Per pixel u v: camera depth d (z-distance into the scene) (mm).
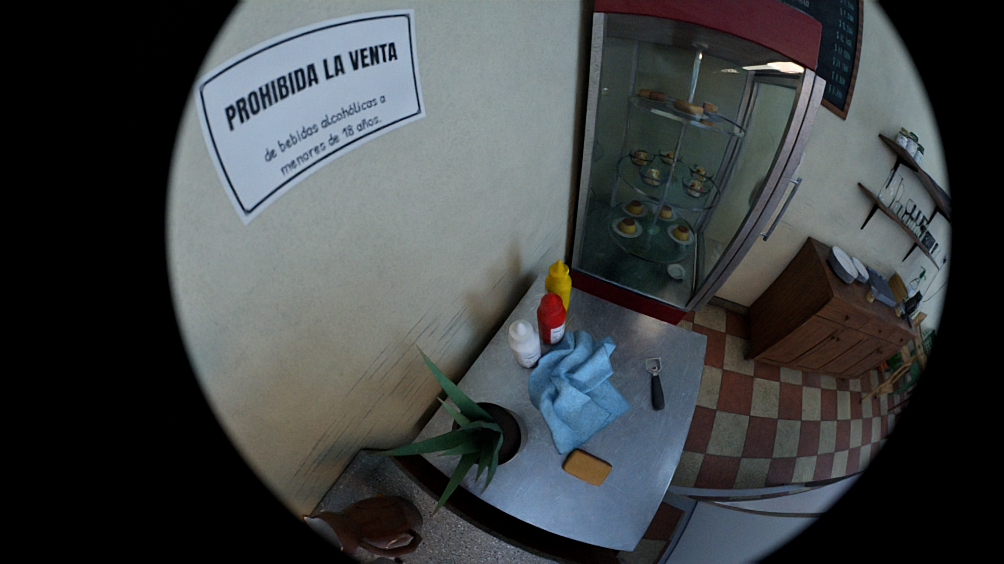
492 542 128
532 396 414
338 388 178
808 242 845
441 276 361
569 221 924
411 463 280
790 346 813
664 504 511
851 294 502
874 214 480
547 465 300
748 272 1224
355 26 103
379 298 248
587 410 389
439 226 326
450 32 204
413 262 296
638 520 180
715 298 1473
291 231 123
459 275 406
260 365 72
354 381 207
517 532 186
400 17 138
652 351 504
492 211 443
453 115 276
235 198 59
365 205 203
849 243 672
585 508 218
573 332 548
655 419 369
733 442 710
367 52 131
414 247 291
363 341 226
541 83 428
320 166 138
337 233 176
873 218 492
